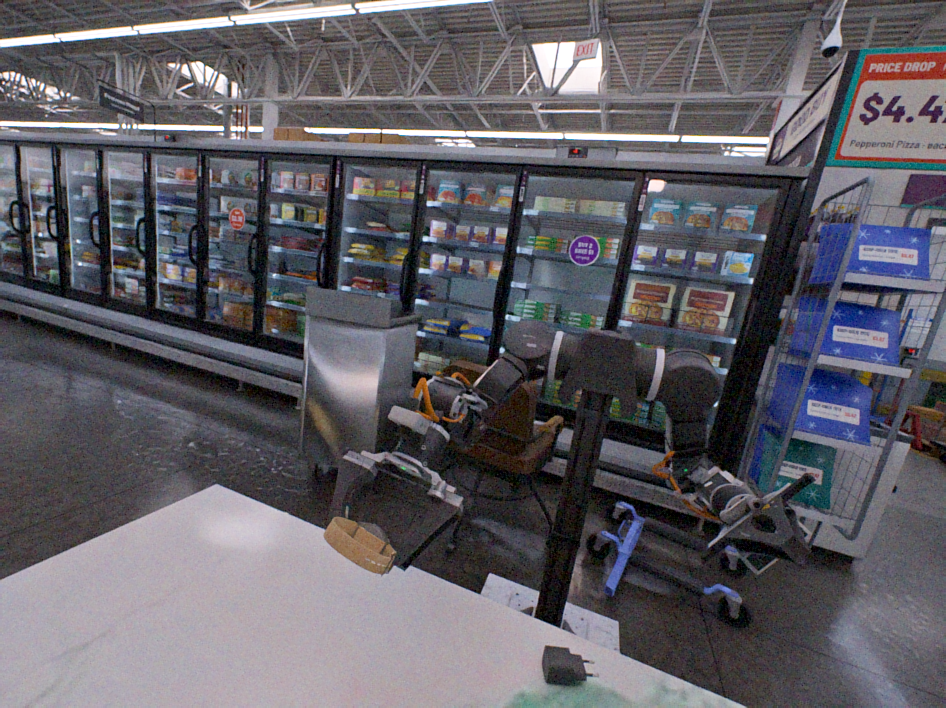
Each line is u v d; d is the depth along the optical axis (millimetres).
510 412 1715
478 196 2924
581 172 2470
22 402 2705
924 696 1482
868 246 1775
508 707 450
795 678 1474
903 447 2116
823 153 2064
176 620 492
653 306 2594
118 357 3974
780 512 457
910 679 1549
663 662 1455
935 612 1977
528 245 2659
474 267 2973
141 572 554
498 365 756
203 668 441
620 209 2571
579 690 482
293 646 482
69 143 4194
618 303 2499
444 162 2772
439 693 454
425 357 3257
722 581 1963
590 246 2522
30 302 4705
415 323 2482
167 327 4013
